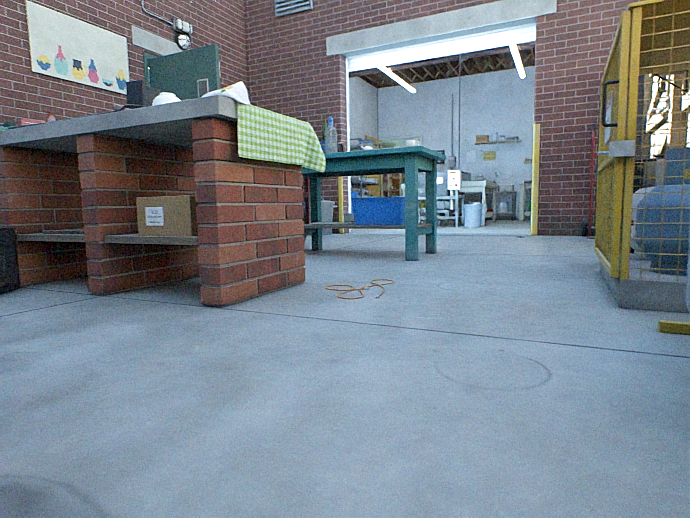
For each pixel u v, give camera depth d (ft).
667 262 5.255
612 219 5.033
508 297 5.725
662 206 4.761
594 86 15.460
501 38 17.519
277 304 5.579
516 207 33.884
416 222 9.708
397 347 3.783
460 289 6.334
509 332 4.160
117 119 5.824
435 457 2.118
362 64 20.147
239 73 21.234
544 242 13.732
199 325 4.635
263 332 4.324
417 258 9.854
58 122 6.360
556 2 15.659
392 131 37.544
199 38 18.874
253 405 2.719
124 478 2.000
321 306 5.416
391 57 19.528
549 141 16.250
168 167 7.326
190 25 17.982
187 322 4.769
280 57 20.814
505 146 33.777
